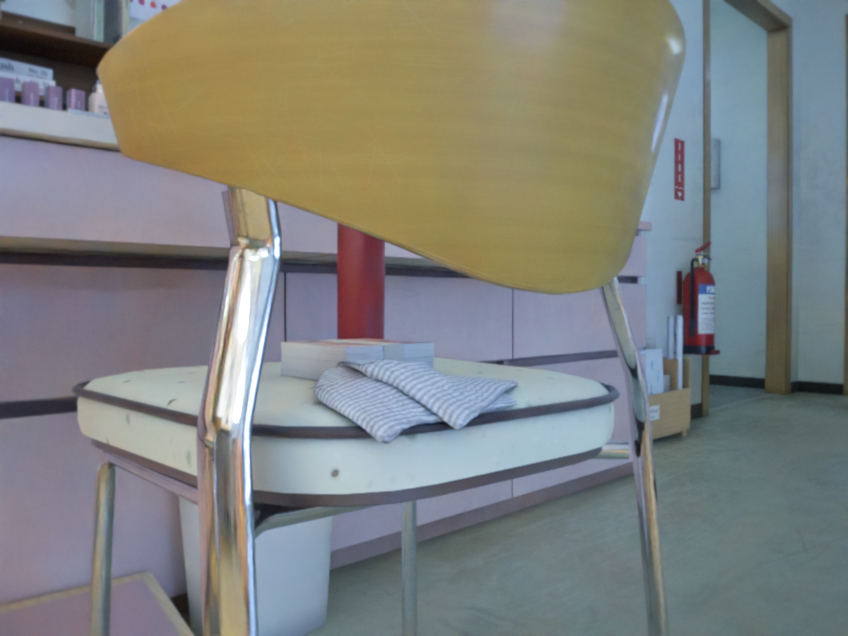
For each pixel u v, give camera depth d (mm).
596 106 460
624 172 504
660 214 2884
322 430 453
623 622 1131
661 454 2391
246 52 414
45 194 780
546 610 1179
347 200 434
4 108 727
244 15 408
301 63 412
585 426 586
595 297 1927
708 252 3171
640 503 697
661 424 2569
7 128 730
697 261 2917
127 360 1063
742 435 2719
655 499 682
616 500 1838
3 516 948
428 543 1515
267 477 464
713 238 4383
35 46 1211
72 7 1322
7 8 1247
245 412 424
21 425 963
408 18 405
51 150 783
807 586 1262
